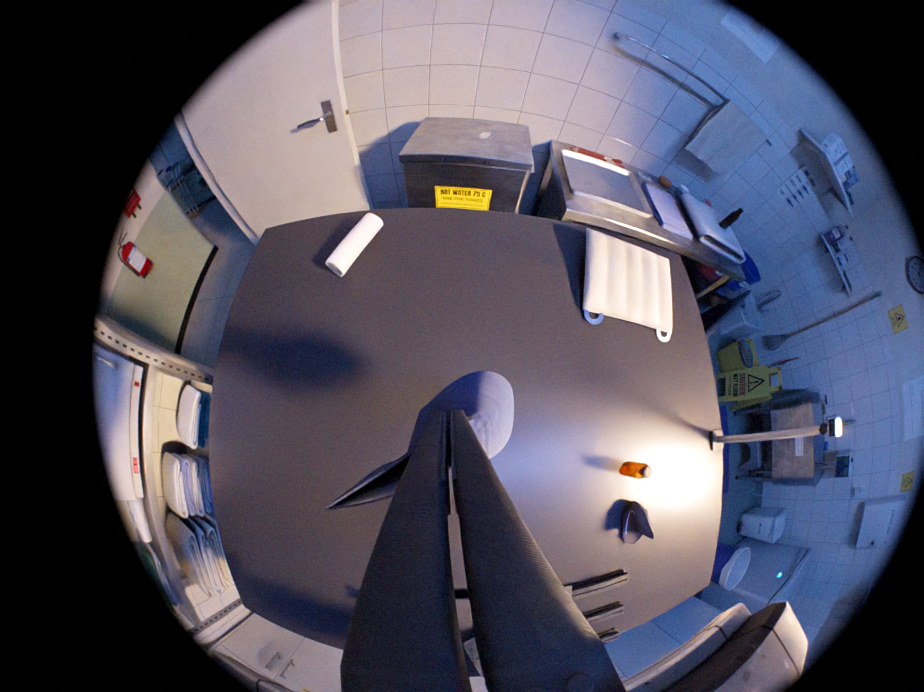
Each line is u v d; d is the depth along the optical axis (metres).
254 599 0.197
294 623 0.221
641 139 0.765
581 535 0.450
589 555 0.440
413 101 0.597
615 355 0.576
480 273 0.559
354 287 0.489
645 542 0.468
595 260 0.578
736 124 0.431
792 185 0.589
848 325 0.709
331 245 0.502
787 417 1.096
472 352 0.507
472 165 0.587
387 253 0.527
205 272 0.974
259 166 0.450
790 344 1.347
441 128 0.617
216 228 1.086
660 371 0.595
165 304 0.540
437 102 0.626
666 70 0.370
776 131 0.355
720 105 0.397
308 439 0.389
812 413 0.878
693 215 0.843
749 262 1.308
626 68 0.424
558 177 0.771
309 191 0.714
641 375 0.578
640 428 0.541
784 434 0.354
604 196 0.764
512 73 0.518
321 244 0.497
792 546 0.812
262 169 0.474
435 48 0.362
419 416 0.248
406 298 0.508
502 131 0.665
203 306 0.948
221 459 0.301
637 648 0.646
